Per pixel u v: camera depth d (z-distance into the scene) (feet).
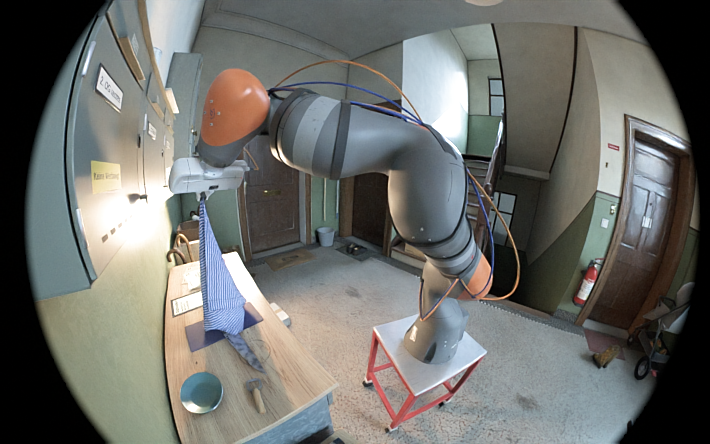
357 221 11.387
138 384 0.356
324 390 1.094
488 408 2.150
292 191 9.366
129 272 0.828
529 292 8.541
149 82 0.565
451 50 10.528
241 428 0.630
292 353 1.402
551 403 1.602
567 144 5.672
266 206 8.498
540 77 4.690
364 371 3.415
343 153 0.829
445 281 1.742
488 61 12.409
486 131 14.870
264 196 8.292
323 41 6.640
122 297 0.614
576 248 3.980
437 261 1.345
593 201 3.162
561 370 2.255
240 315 1.663
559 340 3.194
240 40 4.560
